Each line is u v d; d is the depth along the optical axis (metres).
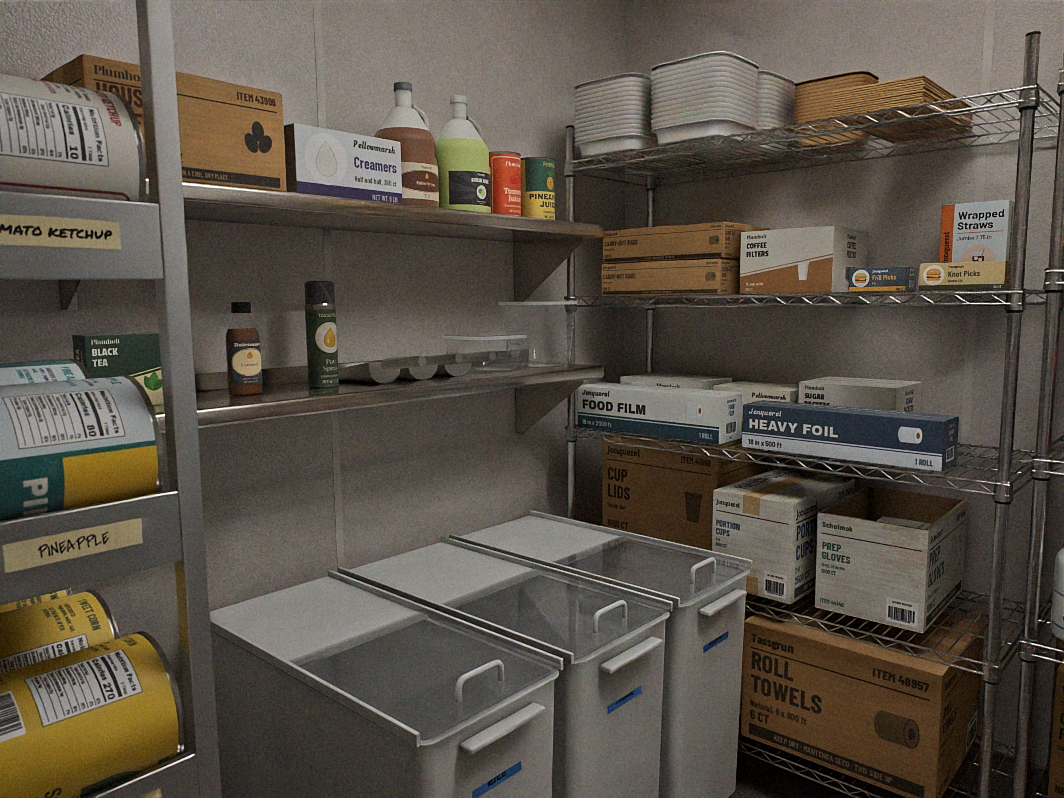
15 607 1.012
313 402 1.604
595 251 2.718
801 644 2.041
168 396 0.819
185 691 0.865
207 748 0.870
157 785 0.832
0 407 0.734
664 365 2.776
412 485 2.200
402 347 2.138
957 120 1.921
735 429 2.194
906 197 2.194
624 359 2.888
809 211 2.379
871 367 2.303
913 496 2.201
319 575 1.999
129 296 1.614
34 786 0.749
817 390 2.154
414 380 1.917
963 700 1.991
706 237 2.231
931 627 2.084
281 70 1.820
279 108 1.531
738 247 2.265
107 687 0.814
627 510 2.511
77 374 0.928
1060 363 1.992
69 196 0.740
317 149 1.611
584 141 2.282
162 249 0.795
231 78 1.735
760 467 2.483
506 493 2.483
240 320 1.793
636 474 2.474
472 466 2.365
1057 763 1.836
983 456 1.965
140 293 1.629
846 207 2.305
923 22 2.123
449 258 2.236
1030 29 1.965
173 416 0.816
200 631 0.854
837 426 1.916
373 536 2.115
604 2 2.652
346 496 2.041
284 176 1.550
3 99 0.699
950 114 1.804
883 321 2.268
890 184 2.218
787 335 2.464
